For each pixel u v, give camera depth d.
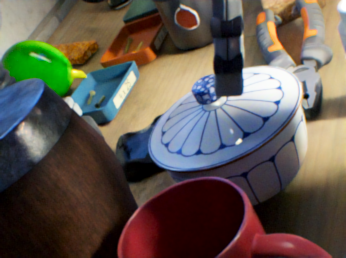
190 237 0.384
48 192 0.342
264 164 0.405
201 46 0.706
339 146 0.465
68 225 0.349
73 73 0.766
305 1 0.607
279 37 0.641
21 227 0.342
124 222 0.381
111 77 0.765
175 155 0.428
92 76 0.777
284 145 0.406
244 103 0.419
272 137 0.392
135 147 0.586
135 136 0.603
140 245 0.363
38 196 0.340
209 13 0.678
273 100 0.414
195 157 0.414
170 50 0.756
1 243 0.345
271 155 0.404
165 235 0.377
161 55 0.759
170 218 0.373
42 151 0.341
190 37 0.700
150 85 0.711
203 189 0.358
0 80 0.582
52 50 0.768
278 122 0.398
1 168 0.332
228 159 0.396
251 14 0.716
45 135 0.344
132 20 0.855
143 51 0.745
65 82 0.765
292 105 0.405
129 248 0.353
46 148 0.342
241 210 0.350
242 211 0.349
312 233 0.412
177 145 0.432
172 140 0.440
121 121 0.679
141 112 0.671
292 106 0.404
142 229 0.364
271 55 0.575
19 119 0.338
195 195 0.363
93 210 0.358
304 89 0.535
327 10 0.632
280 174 0.417
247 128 0.404
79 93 0.759
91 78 0.778
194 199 0.366
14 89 0.395
